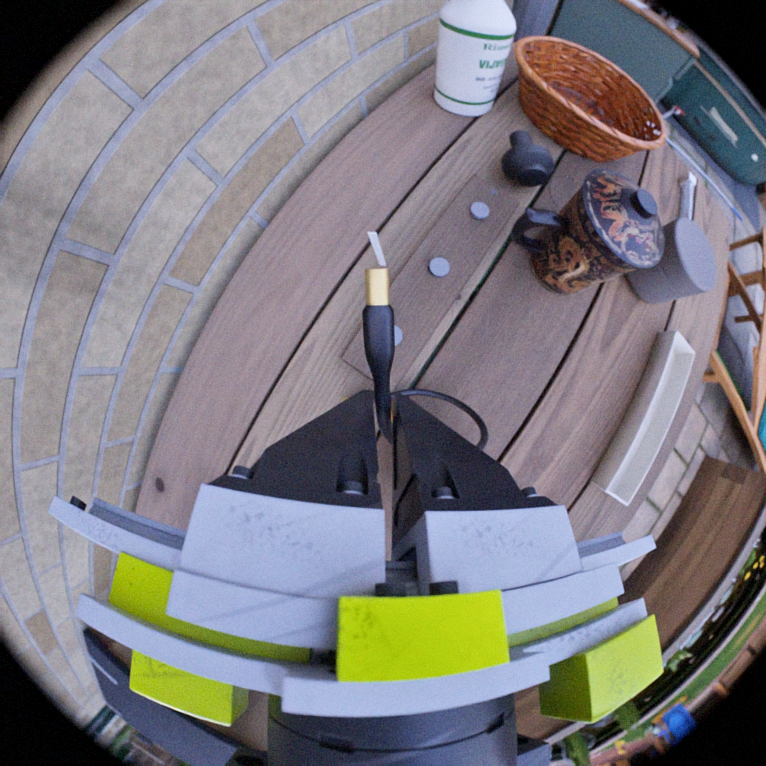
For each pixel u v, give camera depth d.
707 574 0.586
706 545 0.689
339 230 0.285
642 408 0.247
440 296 0.268
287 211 0.288
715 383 0.971
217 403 0.301
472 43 0.150
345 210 0.284
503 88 0.262
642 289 0.240
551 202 0.268
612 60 0.365
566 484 0.280
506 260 0.276
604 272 0.184
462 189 0.262
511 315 0.278
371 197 0.282
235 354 0.298
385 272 0.092
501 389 0.281
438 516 0.062
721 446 0.979
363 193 0.282
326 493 0.064
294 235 0.289
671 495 1.016
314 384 0.293
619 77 0.173
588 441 0.276
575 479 0.279
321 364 0.292
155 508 0.317
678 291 0.194
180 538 0.057
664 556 0.904
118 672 0.201
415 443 0.091
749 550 0.453
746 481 0.626
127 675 0.201
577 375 0.275
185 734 0.206
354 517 0.058
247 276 0.294
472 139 0.270
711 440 0.983
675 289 0.196
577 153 0.252
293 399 0.295
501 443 0.283
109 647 0.230
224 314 0.297
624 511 0.275
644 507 1.032
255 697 0.348
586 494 0.278
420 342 0.271
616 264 0.164
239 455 0.302
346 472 0.077
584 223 0.161
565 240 0.194
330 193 0.284
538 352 0.277
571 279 0.224
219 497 0.054
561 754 0.633
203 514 0.050
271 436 0.298
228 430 0.302
